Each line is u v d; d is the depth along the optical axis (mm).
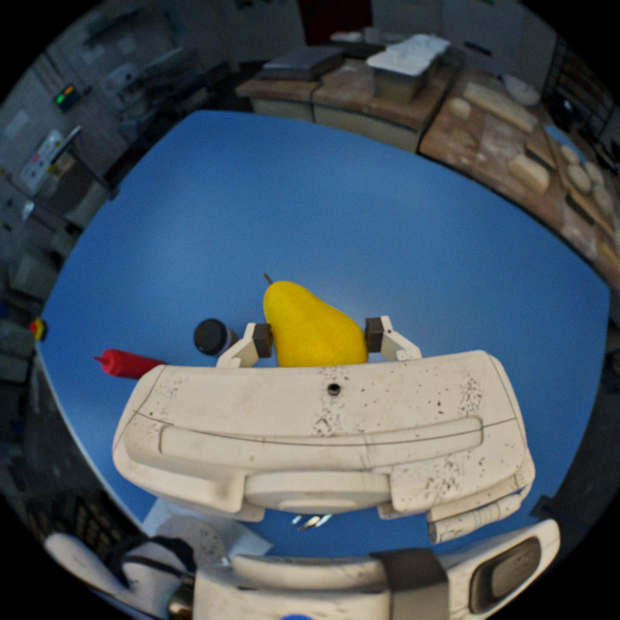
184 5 1345
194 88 2225
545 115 732
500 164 627
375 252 536
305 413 102
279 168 660
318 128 705
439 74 732
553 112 670
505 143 661
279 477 69
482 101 689
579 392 341
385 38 979
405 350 135
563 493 718
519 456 65
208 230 623
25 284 1430
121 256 658
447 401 97
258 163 682
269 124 752
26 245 1433
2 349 1233
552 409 353
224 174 689
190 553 268
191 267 593
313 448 90
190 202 673
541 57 728
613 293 484
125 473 67
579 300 411
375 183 598
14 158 928
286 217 597
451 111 718
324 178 624
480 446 75
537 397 374
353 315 499
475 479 65
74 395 531
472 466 69
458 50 899
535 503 275
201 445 92
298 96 760
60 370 569
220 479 72
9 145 755
